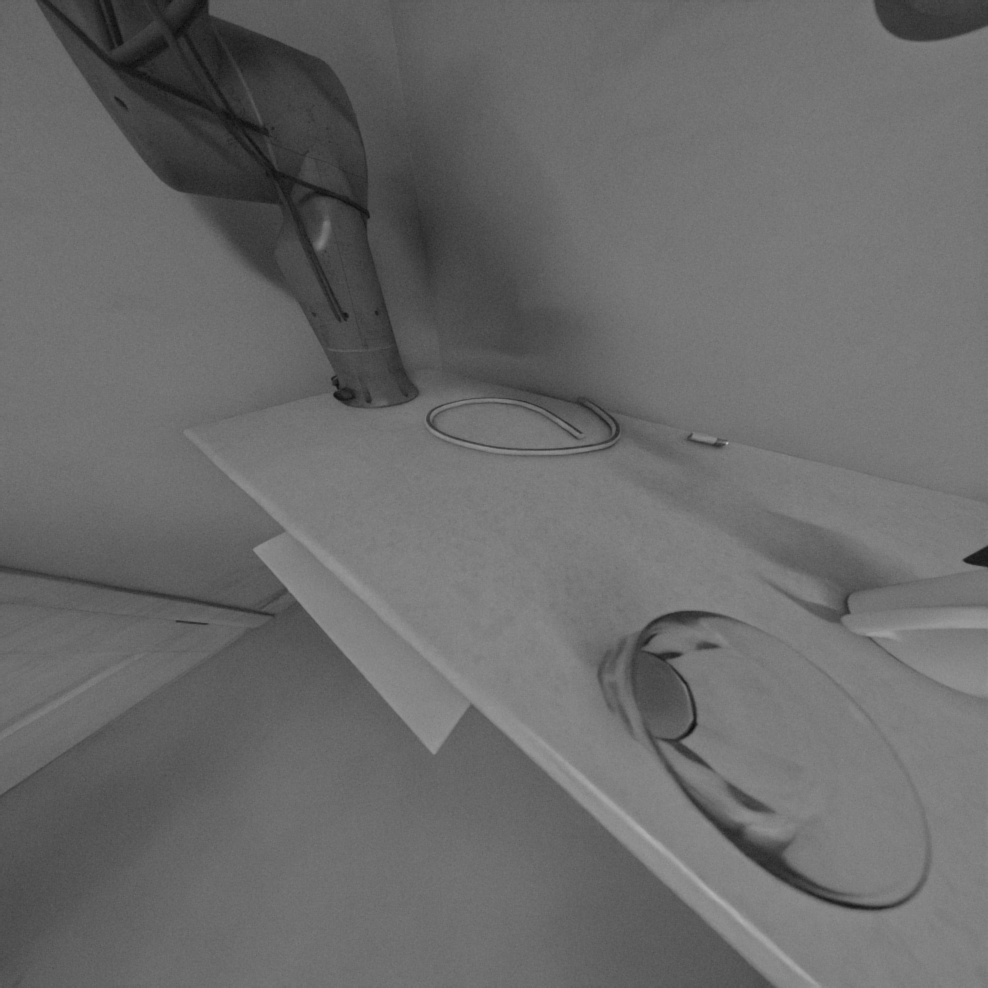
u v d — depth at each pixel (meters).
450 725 0.155
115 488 0.421
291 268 0.320
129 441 0.403
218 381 0.440
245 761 0.613
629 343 0.471
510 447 0.377
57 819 0.545
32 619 0.440
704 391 0.458
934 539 0.253
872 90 0.230
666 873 0.111
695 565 0.227
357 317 0.370
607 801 0.125
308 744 0.636
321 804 0.565
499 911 0.473
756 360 0.393
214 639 0.753
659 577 0.218
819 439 0.416
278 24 0.302
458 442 0.370
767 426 0.443
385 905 0.476
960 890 0.108
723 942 0.453
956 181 0.236
